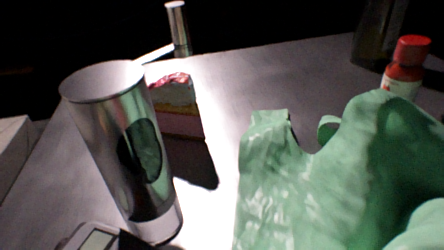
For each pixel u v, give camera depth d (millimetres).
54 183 350
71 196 331
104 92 173
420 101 419
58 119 469
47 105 2566
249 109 442
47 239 287
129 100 180
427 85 451
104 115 176
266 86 494
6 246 286
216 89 501
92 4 5813
